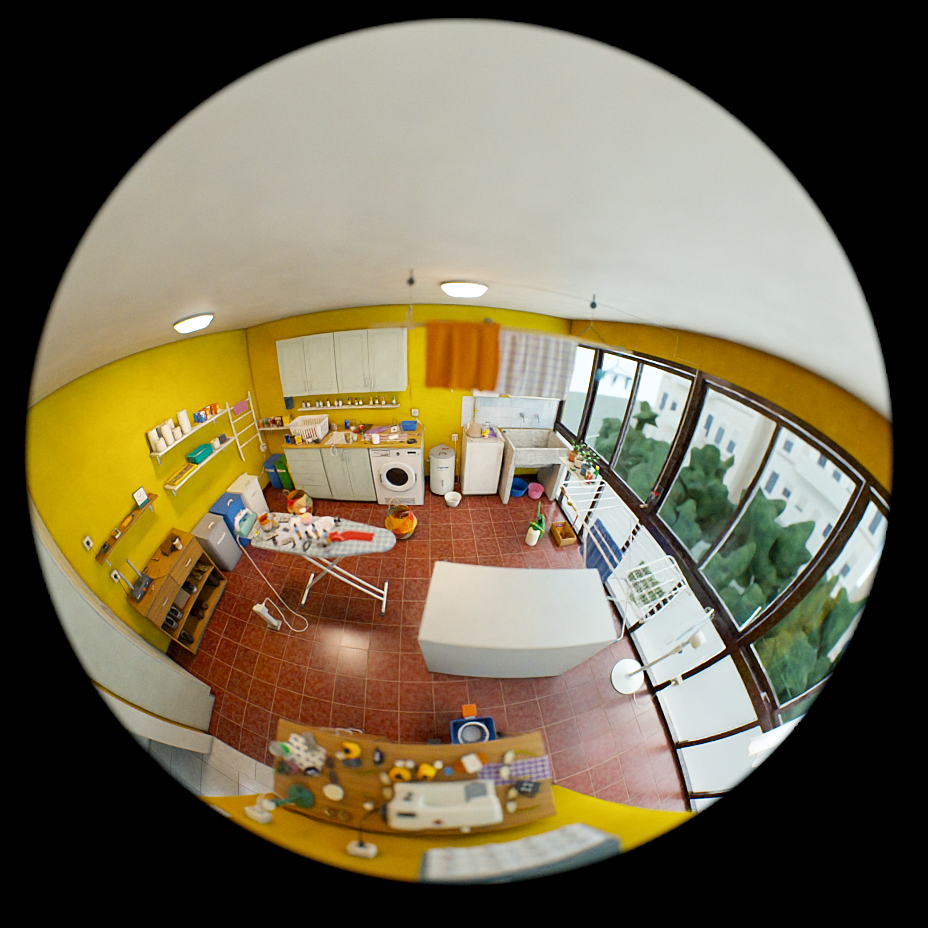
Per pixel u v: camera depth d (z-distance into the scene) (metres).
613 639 0.856
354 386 2.571
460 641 0.931
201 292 0.473
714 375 0.934
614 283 0.739
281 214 0.258
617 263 0.521
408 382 2.929
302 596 1.760
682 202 0.129
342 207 0.311
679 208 0.148
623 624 1.489
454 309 2.546
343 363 2.428
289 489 3.141
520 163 0.189
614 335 1.924
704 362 0.997
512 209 0.355
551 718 0.960
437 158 0.189
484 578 1.271
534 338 1.226
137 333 0.392
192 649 0.752
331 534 1.482
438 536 2.673
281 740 0.343
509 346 1.246
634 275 0.568
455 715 1.040
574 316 2.259
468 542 2.615
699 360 1.036
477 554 2.468
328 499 3.048
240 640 1.139
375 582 2.061
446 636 0.952
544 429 3.412
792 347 0.252
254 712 0.635
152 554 0.847
